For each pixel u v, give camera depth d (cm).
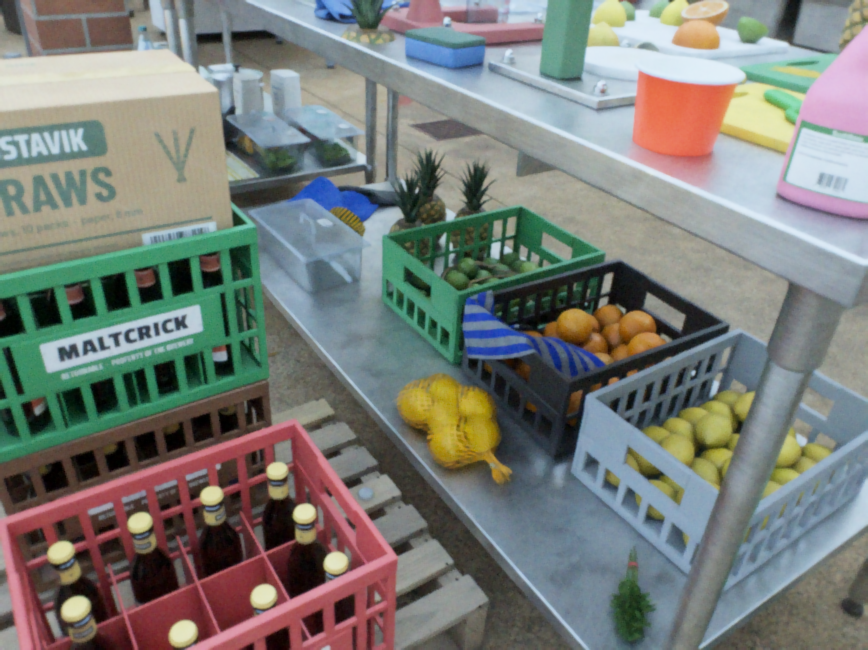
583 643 94.9
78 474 113.9
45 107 81.1
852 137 52.4
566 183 310.7
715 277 242.2
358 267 181.8
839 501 116.8
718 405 129.4
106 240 91.9
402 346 152.5
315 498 106.2
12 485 114.8
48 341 91.7
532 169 102.0
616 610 96.3
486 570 134.6
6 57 336.3
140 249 93.1
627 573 102.3
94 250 91.8
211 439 114.7
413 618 109.9
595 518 113.9
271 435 104.9
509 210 176.2
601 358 137.3
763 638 125.1
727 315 220.7
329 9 114.4
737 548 70.5
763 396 61.6
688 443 115.8
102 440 103.1
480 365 139.1
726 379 138.0
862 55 50.7
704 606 75.2
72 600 82.4
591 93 79.1
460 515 115.4
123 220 91.9
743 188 59.5
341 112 384.1
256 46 514.1
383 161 322.2
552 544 108.9
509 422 133.0
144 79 92.7
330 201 210.1
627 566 106.1
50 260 89.5
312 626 100.9
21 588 80.3
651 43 105.4
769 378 60.7
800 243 52.3
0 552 116.1
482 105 79.8
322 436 144.2
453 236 185.9
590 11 81.1
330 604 83.7
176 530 119.3
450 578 118.7
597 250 159.0
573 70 83.9
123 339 97.5
